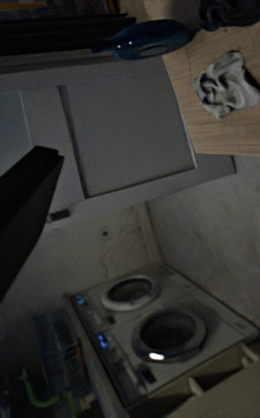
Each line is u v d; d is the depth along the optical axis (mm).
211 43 476
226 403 1448
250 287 1904
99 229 2885
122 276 2811
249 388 1501
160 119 1715
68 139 1501
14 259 61
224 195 1961
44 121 1476
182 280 2576
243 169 1765
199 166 1734
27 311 2513
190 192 2311
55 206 1425
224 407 1431
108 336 2061
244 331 1886
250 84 422
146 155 1646
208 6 458
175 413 1446
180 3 526
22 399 2241
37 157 70
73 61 1631
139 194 1579
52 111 1498
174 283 2551
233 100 448
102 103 1611
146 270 2853
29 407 2205
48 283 2620
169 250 2810
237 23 413
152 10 608
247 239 1846
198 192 2216
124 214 3002
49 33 1888
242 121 449
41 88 1499
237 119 457
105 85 1635
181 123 1759
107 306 2373
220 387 1535
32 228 68
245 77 417
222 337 1869
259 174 1663
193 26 507
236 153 472
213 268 2228
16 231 55
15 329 2452
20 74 1475
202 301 2251
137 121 1663
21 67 1529
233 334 1877
